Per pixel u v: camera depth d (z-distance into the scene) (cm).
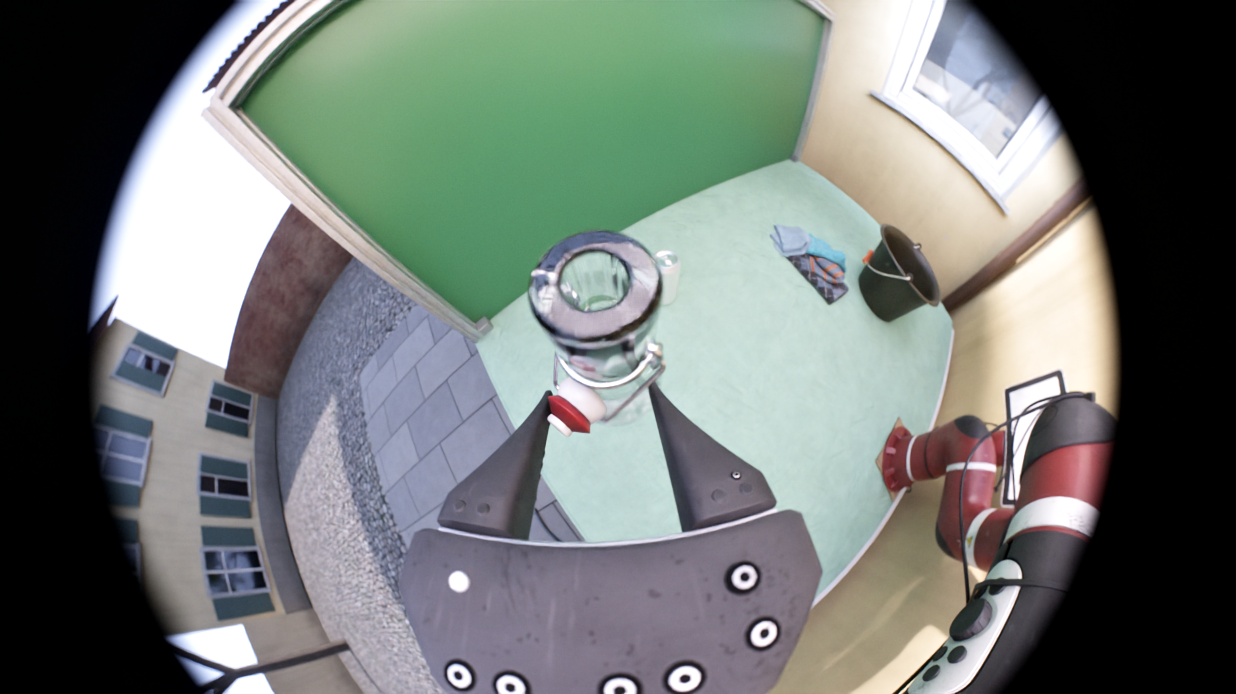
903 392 42.6
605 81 30.9
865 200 70.3
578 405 11.2
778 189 75.4
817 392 51.5
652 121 45.3
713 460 7.6
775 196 74.1
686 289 66.9
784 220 69.6
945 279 41.1
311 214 16.5
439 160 30.2
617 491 54.3
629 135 47.2
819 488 43.8
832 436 47.0
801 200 71.9
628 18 16.2
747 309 62.0
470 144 31.3
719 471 7.1
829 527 39.1
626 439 57.8
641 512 51.8
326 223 20.2
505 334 72.7
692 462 7.7
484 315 72.5
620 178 58.9
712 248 69.9
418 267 45.8
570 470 57.6
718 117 49.5
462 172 35.4
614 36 20.3
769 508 6.0
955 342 35.5
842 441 45.7
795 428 50.4
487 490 7.3
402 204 32.1
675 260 52.6
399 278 41.6
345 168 17.7
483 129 30.1
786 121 56.7
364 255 31.0
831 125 54.4
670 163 61.3
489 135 31.9
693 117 47.5
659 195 71.8
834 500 41.3
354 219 26.2
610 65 27.3
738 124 54.1
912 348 44.7
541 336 70.1
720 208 75.1
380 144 19.5
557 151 43.2
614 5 12.7
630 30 19.3
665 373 61.0
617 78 30.9
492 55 16.9
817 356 54.1
